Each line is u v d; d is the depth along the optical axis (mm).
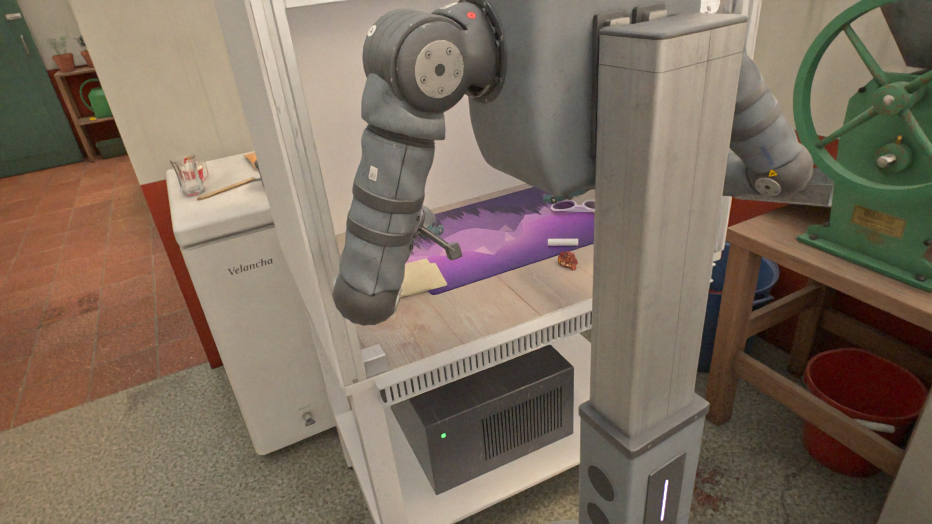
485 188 1621
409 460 1483
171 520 1670
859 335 1716
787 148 751
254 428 1741
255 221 1481
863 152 1244
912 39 1131
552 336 1077
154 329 2595
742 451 1697
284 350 1678
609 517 762
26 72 4751
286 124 739
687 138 525
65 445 1985
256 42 685
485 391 1351
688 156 535
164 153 1899
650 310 600
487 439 1372
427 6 1344
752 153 762
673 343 648
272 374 1692
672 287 604
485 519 1577
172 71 1816
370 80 554
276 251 1544
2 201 4417
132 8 1703
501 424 1370
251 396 1689
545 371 1393
